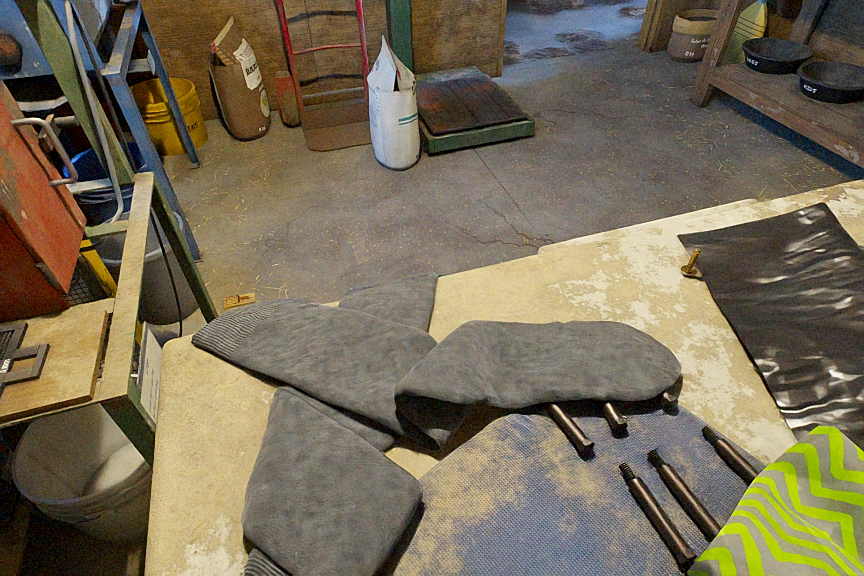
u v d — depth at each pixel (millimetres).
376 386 388
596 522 329
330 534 304
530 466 357
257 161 2372
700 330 443
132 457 1313
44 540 1185
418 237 1947
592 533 325
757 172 2216
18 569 1041
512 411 389
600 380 388
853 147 2001
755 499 310
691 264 485
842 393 374
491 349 414
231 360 425
